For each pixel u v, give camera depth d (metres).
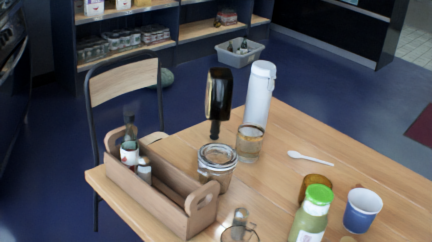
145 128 2.599
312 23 4.361
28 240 1.664
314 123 1.378
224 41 3.933
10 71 1.746
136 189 0.924
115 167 0.963
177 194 0.976
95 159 1.527
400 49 4.870
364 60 4.110
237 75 3.494
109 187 0.980
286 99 3.189
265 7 4.326
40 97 2.804
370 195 0.940
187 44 3.550
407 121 3.099
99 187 0.977
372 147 2.688
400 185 1.107
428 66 4.436
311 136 1.300
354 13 3.963
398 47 4.936
